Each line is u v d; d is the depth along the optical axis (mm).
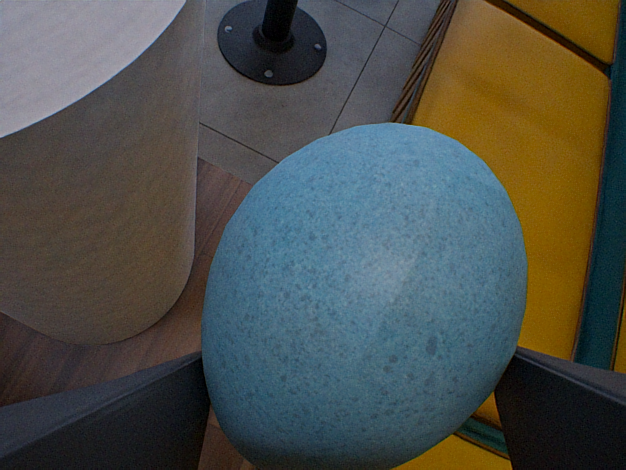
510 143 797
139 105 101
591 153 836
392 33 1431
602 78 919
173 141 134
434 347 66
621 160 860
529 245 734
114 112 94
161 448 75
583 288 745
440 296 66
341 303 66
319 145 81
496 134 798
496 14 897
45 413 54
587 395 58
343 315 66
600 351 693
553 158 804
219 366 80
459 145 80
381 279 65
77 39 86
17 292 150
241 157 1170
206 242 316
